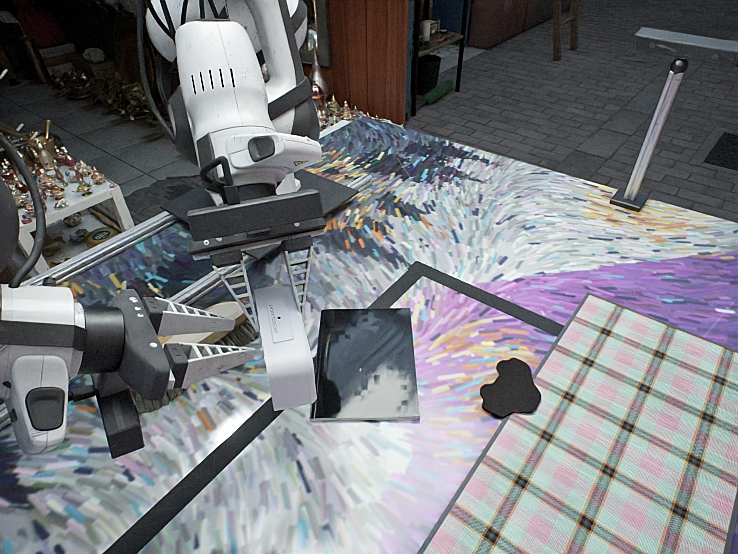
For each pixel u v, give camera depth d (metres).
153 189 2.799
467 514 0.576
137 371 0.418
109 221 1.749
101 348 0.420
